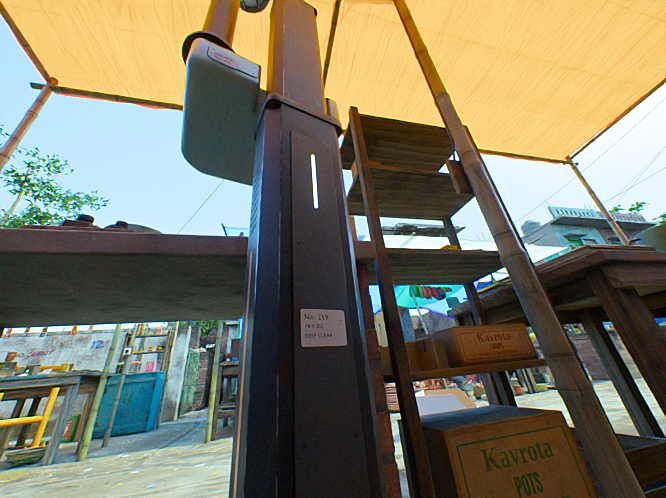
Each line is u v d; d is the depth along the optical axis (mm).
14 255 526
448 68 1776
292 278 245
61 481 1977
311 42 515
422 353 795
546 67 1851
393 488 508
